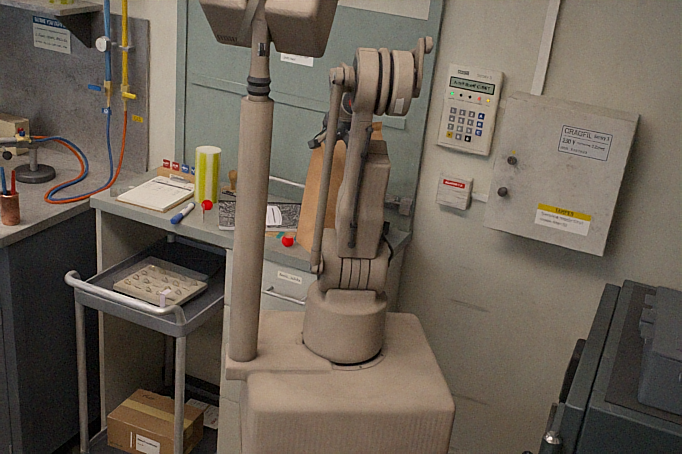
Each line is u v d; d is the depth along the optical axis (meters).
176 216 2.134
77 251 2.373
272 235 2.119
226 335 2.212
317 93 2.219
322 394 1.368
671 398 1.449
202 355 2.755
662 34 1.828
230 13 1.178
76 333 2.252
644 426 1.431
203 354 2.751
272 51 2.234
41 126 2.688
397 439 1.384
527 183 1.967
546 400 2.264
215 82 2.337
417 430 1.382
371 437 1.374
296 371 1.421
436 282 2.283
